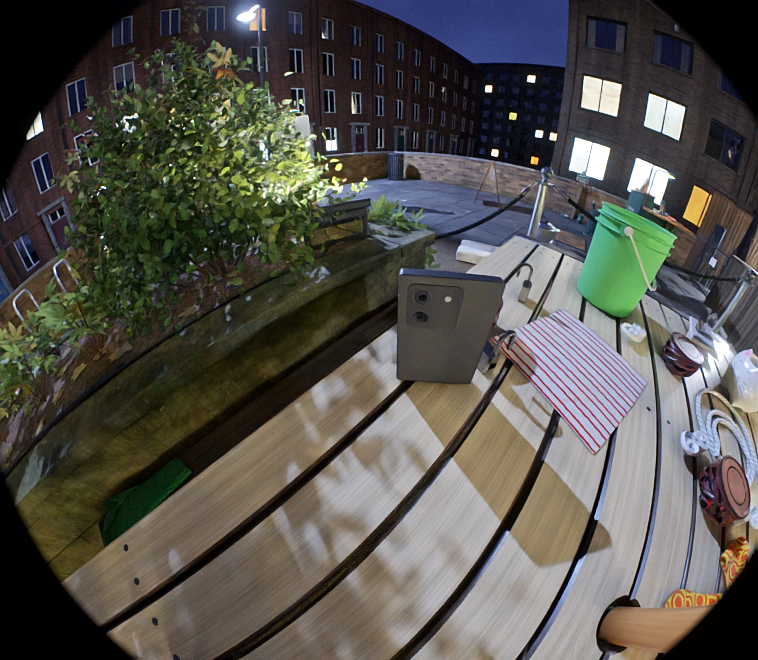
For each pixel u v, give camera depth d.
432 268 1.158
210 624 0.073
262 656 0.064
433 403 0.256
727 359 0.275
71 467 0.182
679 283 2.497
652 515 0.129
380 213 0.998
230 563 0.121
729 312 0.732
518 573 0.125
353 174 6.051
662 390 0.244
